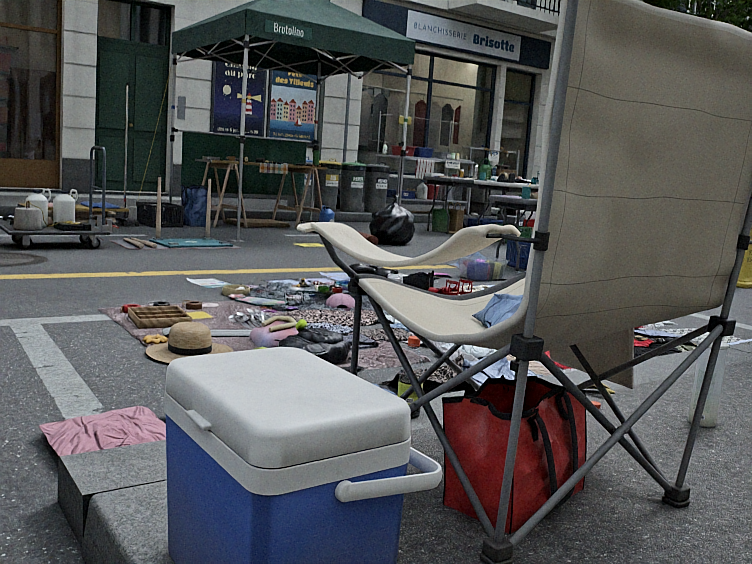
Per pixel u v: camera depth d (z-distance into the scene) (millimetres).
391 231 7309
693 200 1322
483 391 1521
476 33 14089
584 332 1344
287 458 896
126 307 3457
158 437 1858
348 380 1105
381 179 10400
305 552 940
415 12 13162
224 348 2916
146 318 3273
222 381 1059
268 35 6650
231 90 11409
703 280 1404
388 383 2619
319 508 940
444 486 1442
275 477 891
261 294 4047
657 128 1197
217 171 8633
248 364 1155
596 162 1143
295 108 12121
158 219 6264
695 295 1410
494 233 1137
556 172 1096
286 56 8942
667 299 1385
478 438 1390
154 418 1978
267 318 3489
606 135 1142
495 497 1351
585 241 1175
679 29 1163
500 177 8312
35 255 5080
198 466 1044
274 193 9126
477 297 1747
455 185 9067
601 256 1222
